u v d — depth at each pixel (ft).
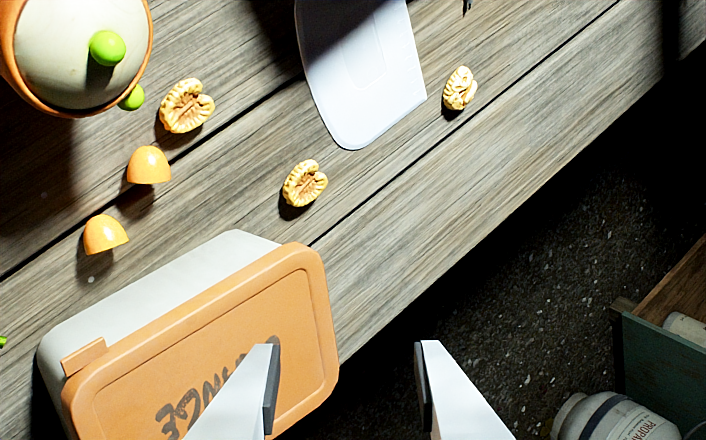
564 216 7.800
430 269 2.485
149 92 1.685
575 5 2.524
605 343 9.262
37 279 1.659
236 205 1.928
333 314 2.270
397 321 6.670
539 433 8.940
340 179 2.118
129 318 1.682
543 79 2.541
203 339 1.687
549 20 2.464
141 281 1.794
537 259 7.738
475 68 2.317
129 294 1.758
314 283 1.836
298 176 1.966
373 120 2.115
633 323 8.751
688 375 8.581
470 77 2.255
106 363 1.549
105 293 1.774
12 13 1.232
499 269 7.378
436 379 0.707
